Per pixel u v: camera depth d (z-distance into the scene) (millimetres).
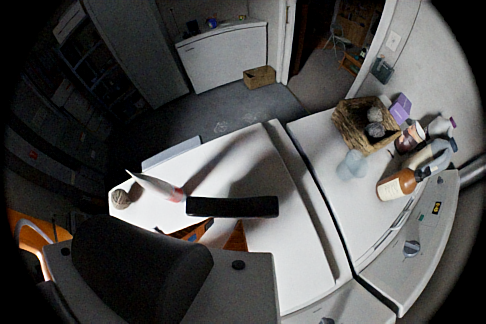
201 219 292
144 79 1265
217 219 290
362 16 1575
